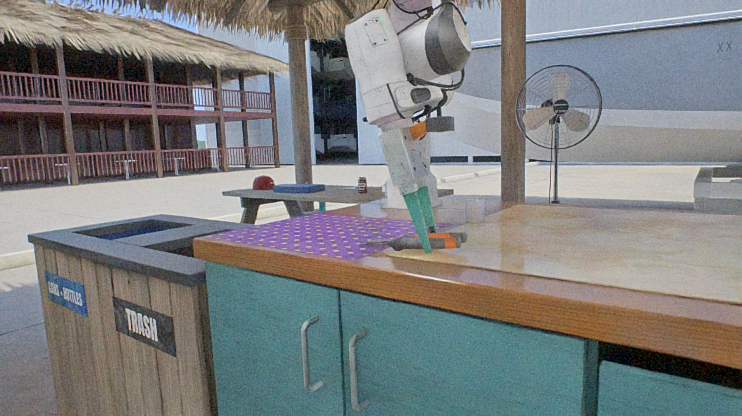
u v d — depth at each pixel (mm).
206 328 1055
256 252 871
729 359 454
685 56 4343
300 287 817
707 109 4328
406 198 736
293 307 836
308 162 4606
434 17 767
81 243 1395
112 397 1374
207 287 993
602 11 16413
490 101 5748
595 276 613
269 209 7336
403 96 733
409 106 734
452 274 658
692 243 773
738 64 4123
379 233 967
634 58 4595
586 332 532
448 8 784
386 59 734
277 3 4484
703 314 479
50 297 1554
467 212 1048
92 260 1317
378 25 733
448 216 1158
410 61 788
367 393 756
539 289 579
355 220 1142
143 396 1249
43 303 1616
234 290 936
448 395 662
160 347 1137
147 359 1196
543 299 557
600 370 535
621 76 4700
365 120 790
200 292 1043
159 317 1119
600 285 585
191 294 1026
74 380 1537
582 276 615
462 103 6086
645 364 625
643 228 910
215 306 984
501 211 1186
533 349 578
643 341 498
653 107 4592
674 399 493
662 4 15342
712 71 4245
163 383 1162
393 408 727
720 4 14436
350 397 781
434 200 1343
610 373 529
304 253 818
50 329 1610
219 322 984
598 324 523
